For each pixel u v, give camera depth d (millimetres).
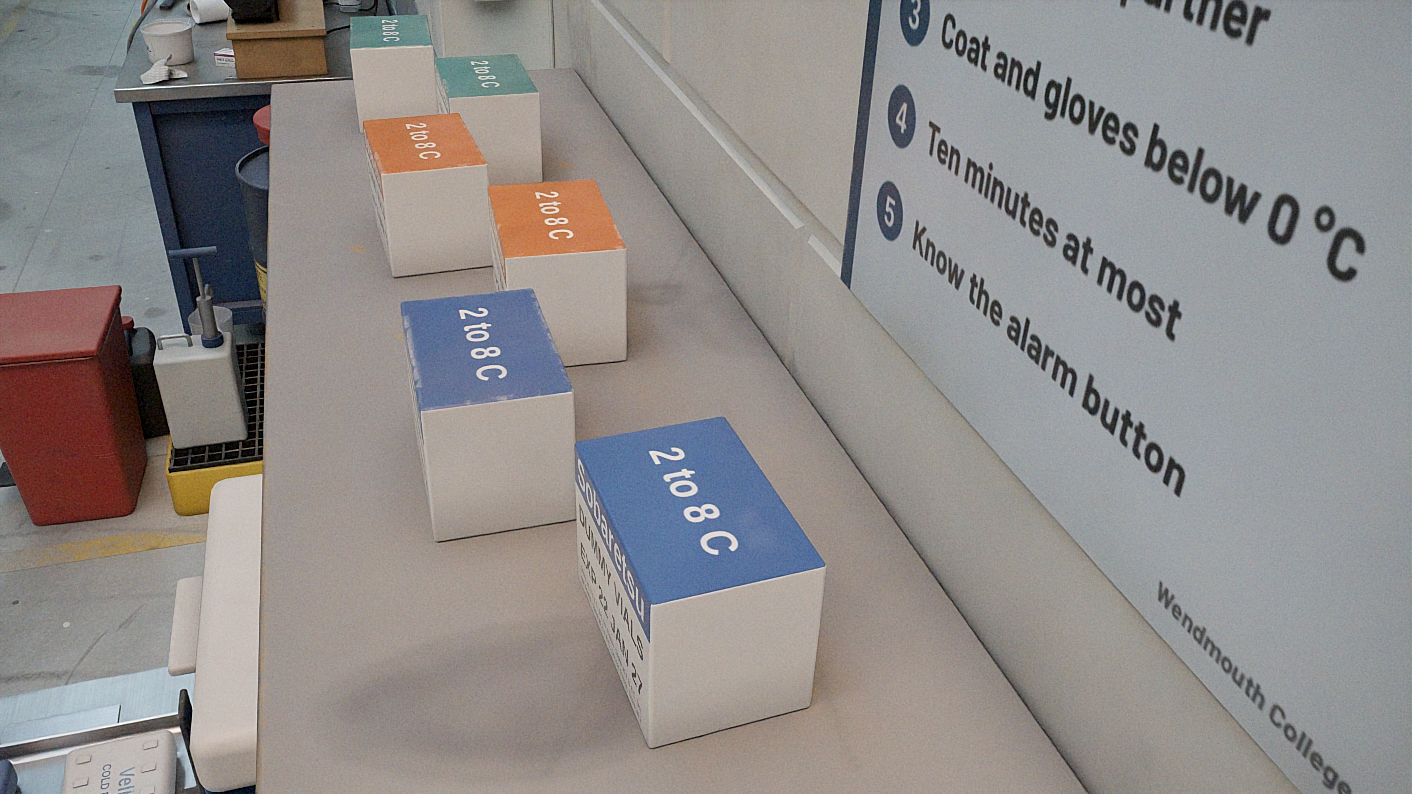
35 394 2567
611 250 523
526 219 547
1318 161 236
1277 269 250
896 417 452
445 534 435
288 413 509
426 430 410
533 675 381
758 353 567
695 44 639
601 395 529
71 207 4340
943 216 389
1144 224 291
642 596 333
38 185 4508
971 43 358
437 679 378
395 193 599
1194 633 292
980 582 404
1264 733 273
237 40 2909
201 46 3193
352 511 452
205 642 805
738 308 606
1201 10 262
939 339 403
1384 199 222
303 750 352
